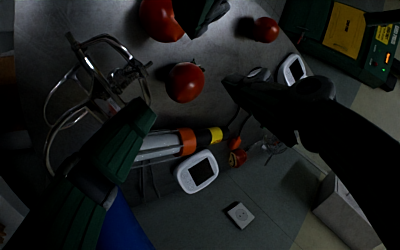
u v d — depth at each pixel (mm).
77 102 157
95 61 147
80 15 103
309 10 1155
